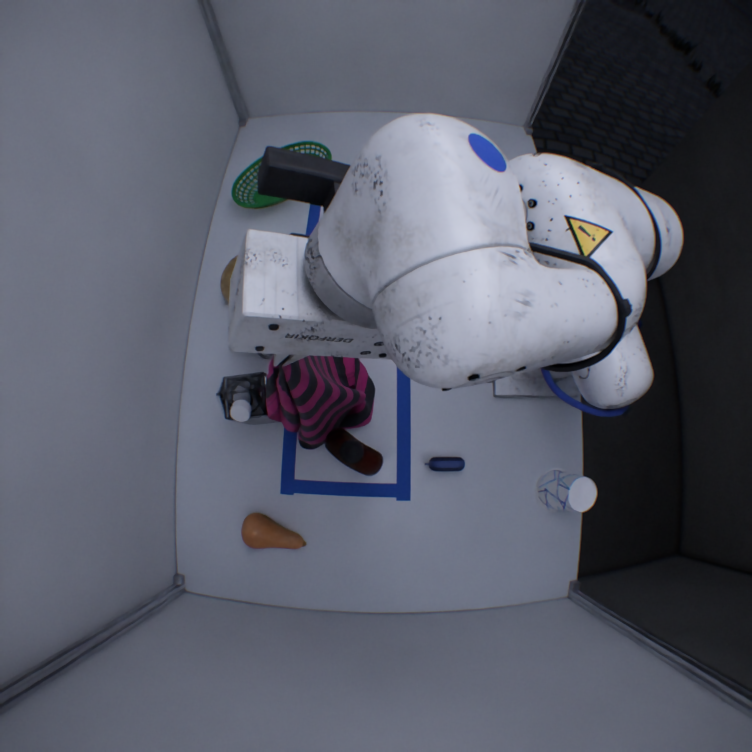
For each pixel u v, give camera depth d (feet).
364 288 0.559
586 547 4.576
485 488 2.223
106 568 1.384
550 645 1.464
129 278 1.663
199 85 1.940
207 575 2.095
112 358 1.573
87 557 1.260
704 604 2.641
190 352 2.390
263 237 0.680
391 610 2.067
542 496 2.142
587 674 1.126
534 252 0.579
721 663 1.612
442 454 2.266
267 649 1.501
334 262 0.562
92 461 1.397
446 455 2.265
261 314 0.643
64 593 1.054
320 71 2.380
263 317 0.649
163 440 2.093
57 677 0.815
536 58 2.056
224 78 2.281
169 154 1.824
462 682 1.243
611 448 4.864
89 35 0.866
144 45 1.236
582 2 1.434
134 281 1.713
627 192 0.596
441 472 2.244
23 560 0.878
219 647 1.438
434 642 1.655
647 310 5.317
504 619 1.872
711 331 4.201
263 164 0.716
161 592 1.840
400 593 2.091
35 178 0.887
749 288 3.339
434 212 0.400
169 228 2.006
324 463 2.254
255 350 0.818
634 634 1.299
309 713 1.021
